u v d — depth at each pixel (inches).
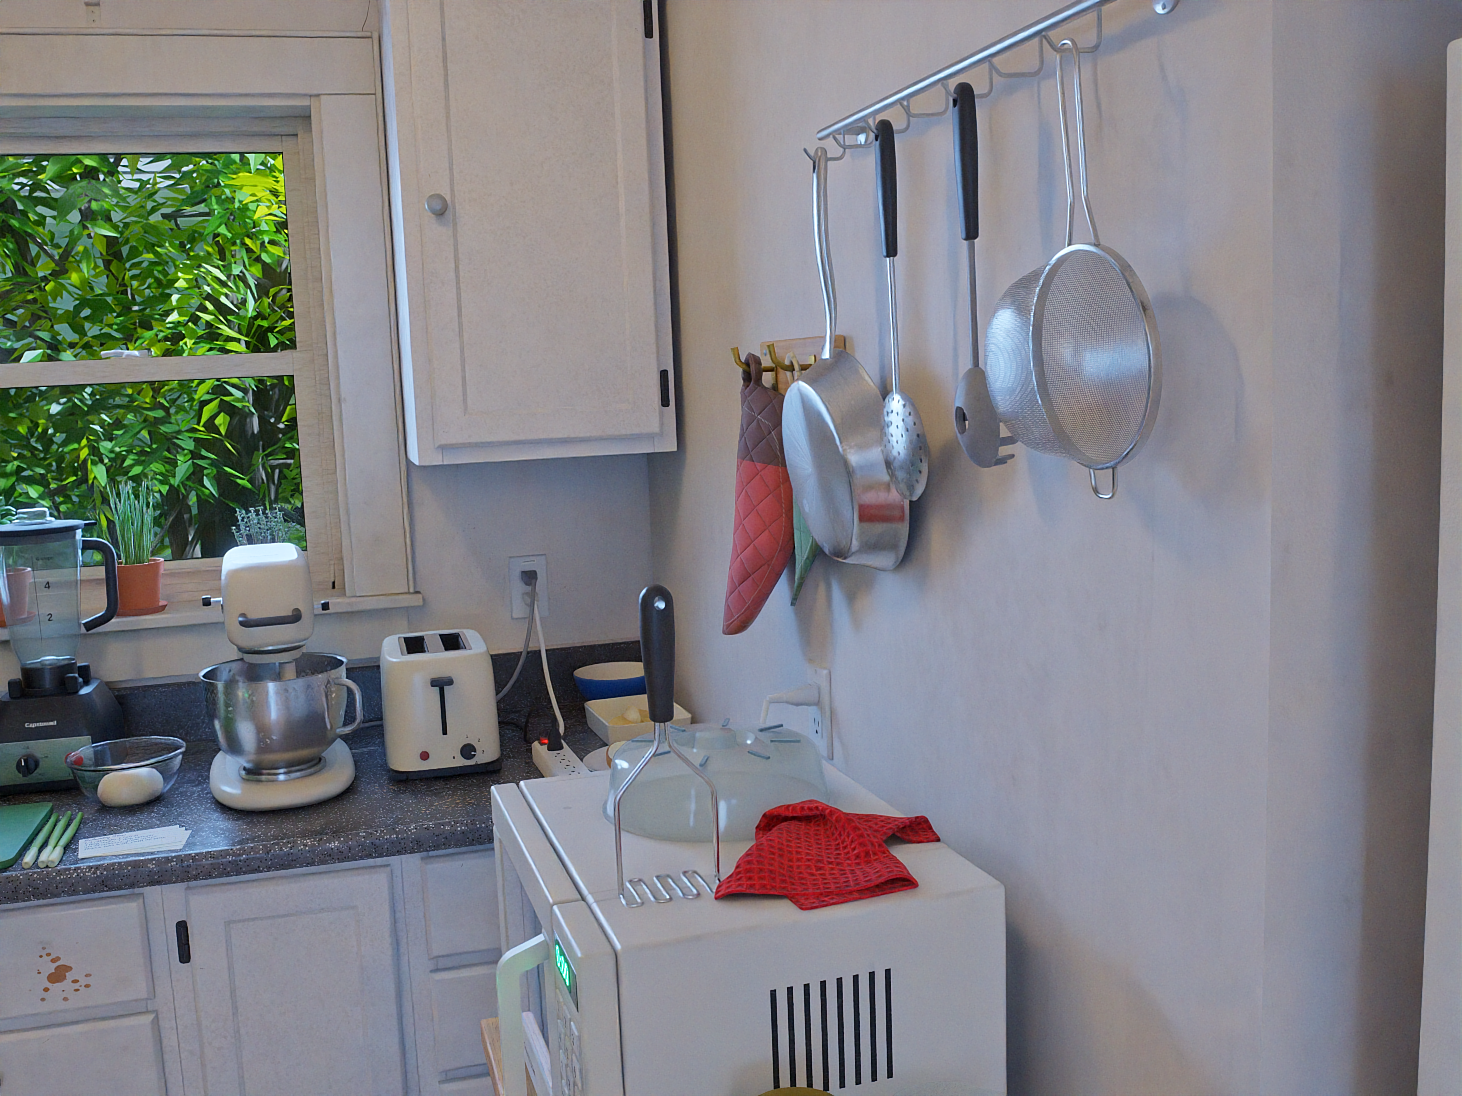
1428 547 35.38
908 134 52.40
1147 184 37.77
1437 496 35.28
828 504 55.86
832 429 53.21
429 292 80.82
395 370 91.83
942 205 50.09
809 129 62.49
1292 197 33.01
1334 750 35.25
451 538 95.28
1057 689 44.74
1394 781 35.94
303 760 76.79
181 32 85.67
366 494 92.58
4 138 89.32
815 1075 43.01
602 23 82.05
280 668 77.82
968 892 43.99
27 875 66.69
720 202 76.67
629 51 82.49
